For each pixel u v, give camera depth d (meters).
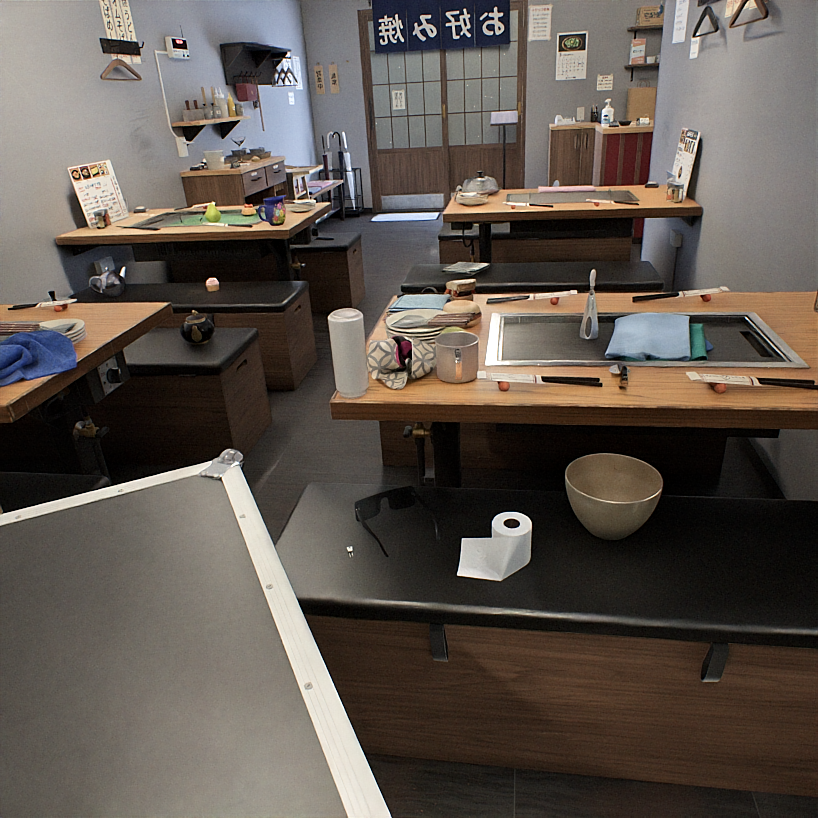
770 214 2.109
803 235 1.861
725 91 2.587
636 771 1.238
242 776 0.520
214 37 4.720
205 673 0.617
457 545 1.261
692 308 1.626
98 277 3.010
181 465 2.447
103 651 0.649
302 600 1.161
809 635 1.024
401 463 2.354
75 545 0.811
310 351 3.234
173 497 0.898
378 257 5.376
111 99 3.541
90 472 1.823
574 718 1.198
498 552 1.170
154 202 3.989
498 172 7.087
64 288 3.206
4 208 2.814
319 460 2.433
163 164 4.081
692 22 3.097
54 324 1.676
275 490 2.263
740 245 2.392
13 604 0.718
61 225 3.174
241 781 0.516
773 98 2.093
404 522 1.338
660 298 1.684
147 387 2.311
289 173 5.135
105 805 0.503
